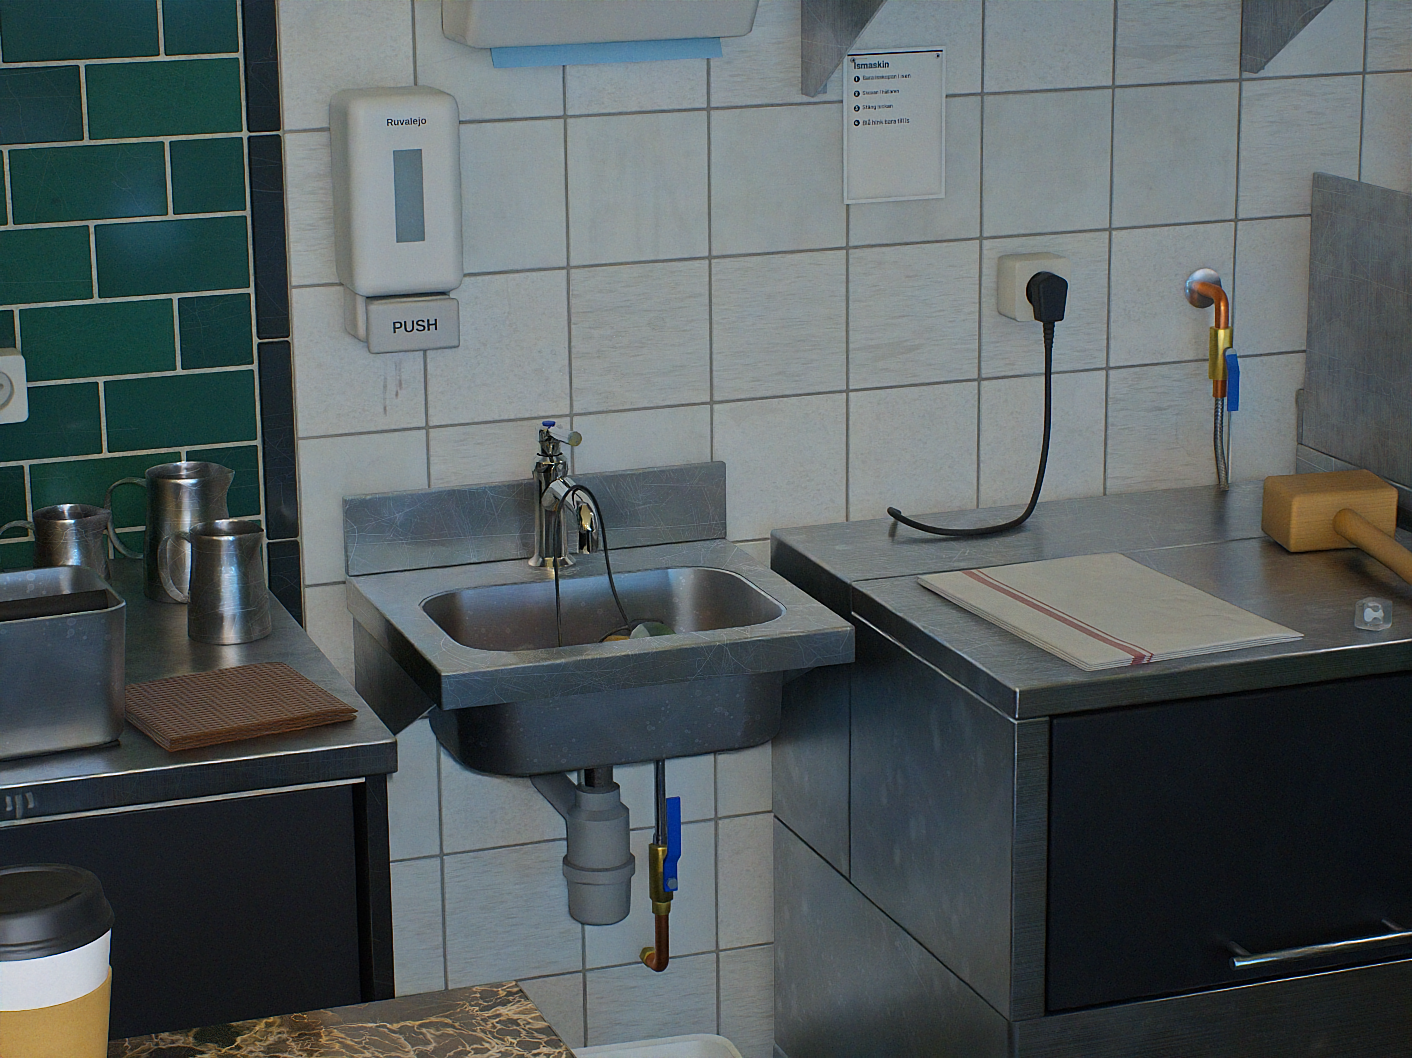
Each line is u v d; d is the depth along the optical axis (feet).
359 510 10.176
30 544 9.882
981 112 10.654
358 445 10.173
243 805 8.317
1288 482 10.322
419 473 10.266
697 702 9.627
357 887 8.543
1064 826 9.039
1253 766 9.212
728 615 10.254
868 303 10.671
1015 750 8.919
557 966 10.854
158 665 8.828
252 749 8.100
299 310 10.002
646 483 10.496
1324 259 11.049
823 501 10.787
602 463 10.476
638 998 10.992
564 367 10.351
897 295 10.701
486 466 10.340
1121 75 10.793
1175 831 9.172
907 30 10.487
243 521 9.133
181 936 8.344
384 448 10.205
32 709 7.996
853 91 10.458
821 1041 10.624
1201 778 9.160
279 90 9.835
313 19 9.801
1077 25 10.693
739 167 10.397
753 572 10.214
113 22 9.593
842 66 10.437
